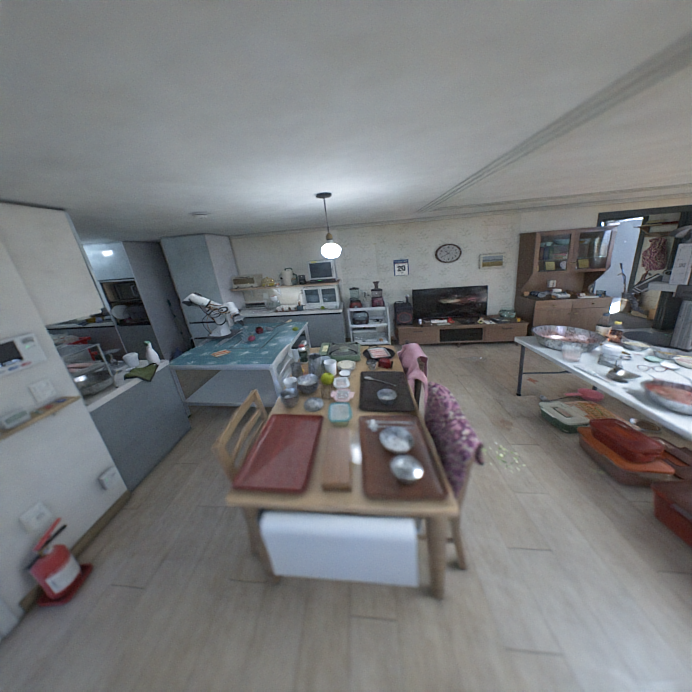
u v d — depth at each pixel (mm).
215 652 876
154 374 1764
